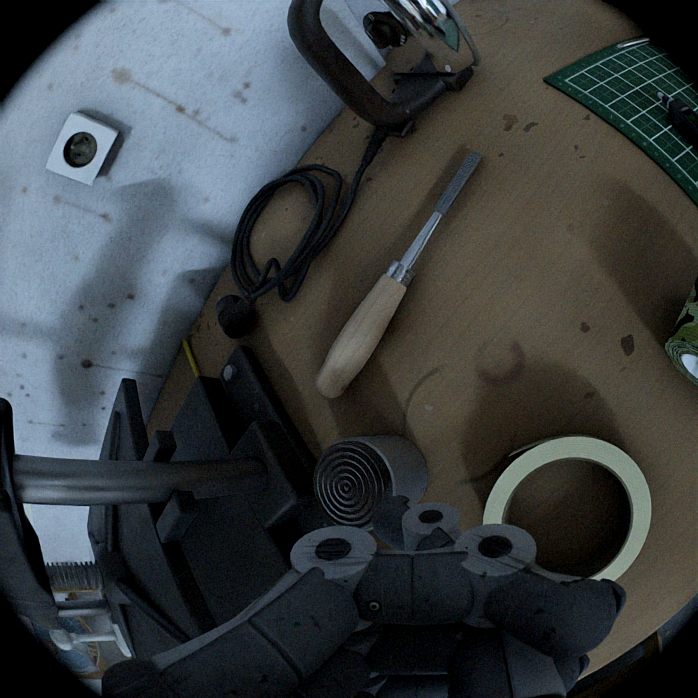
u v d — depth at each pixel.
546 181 0.197
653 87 0.130
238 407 0.320
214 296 0.435
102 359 0.414
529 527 0.169
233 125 0.318
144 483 0.158
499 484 0.165
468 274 0.226
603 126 0.169
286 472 0.236
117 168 0.269
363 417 0.257
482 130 0.235
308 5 0.150
